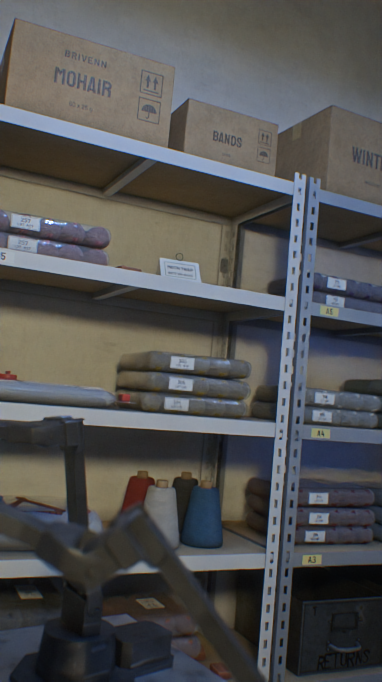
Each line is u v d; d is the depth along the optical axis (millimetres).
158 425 1731
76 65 1724
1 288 2004
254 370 2394
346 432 1999
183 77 2322
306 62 2562
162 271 1819
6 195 2033
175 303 2196
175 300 2126
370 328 2356
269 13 2496
